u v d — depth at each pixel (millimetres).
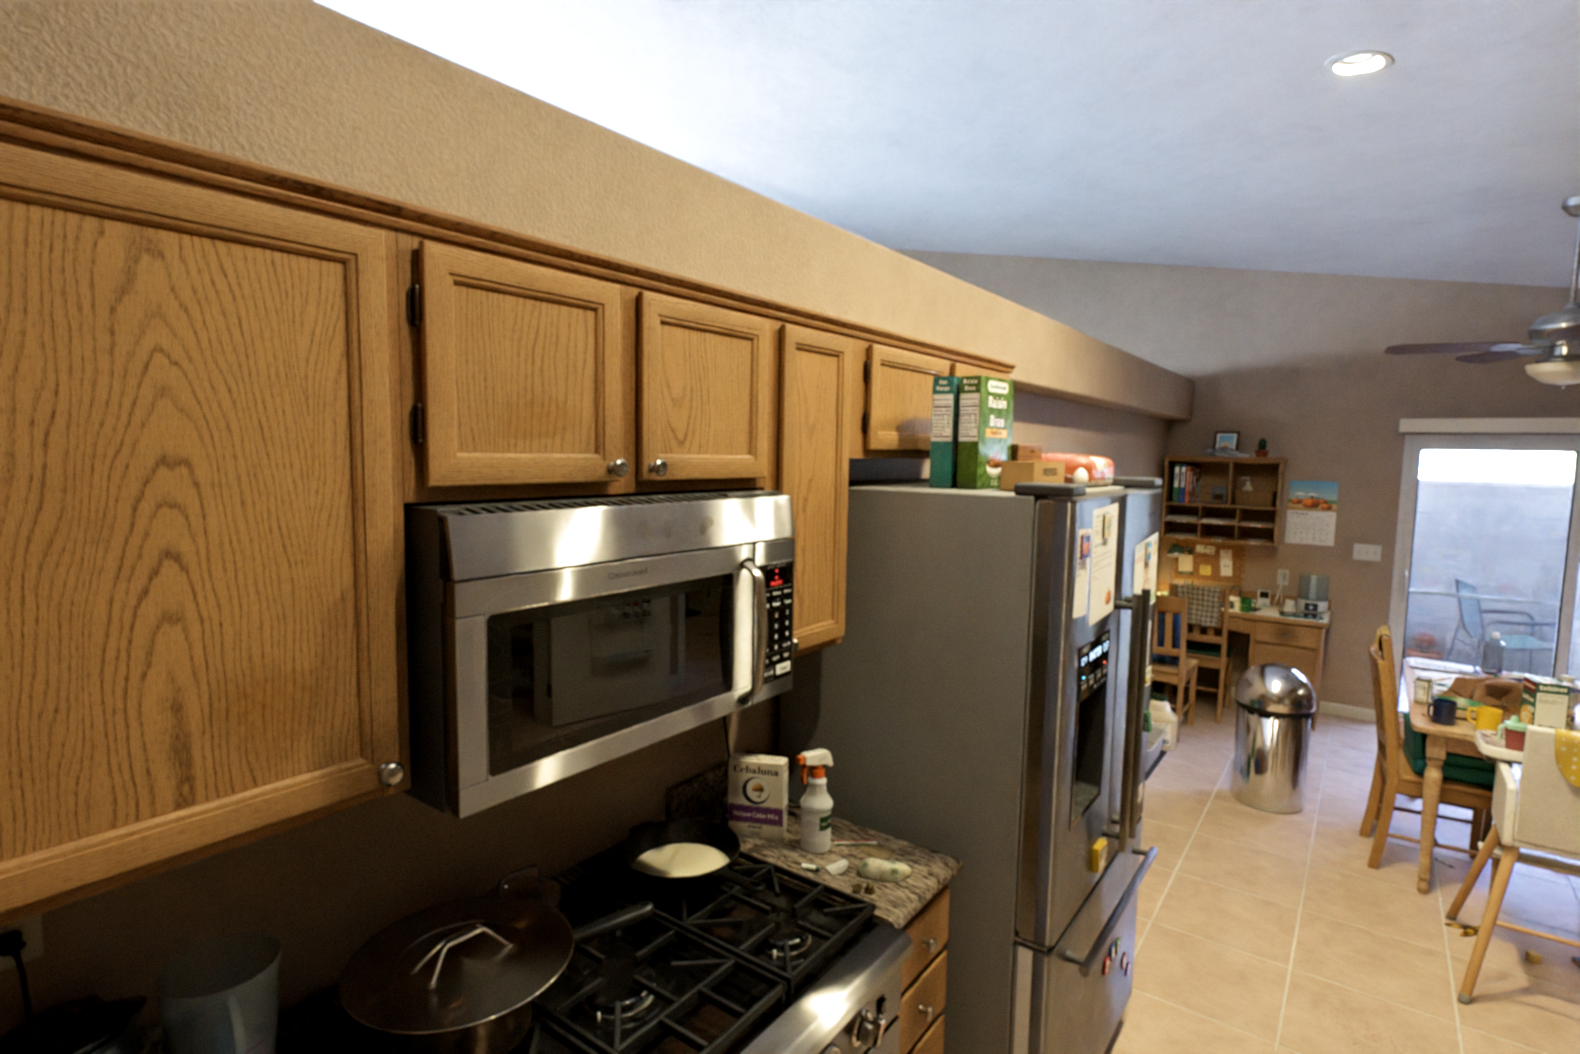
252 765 940
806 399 1792
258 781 946
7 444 753
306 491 967
